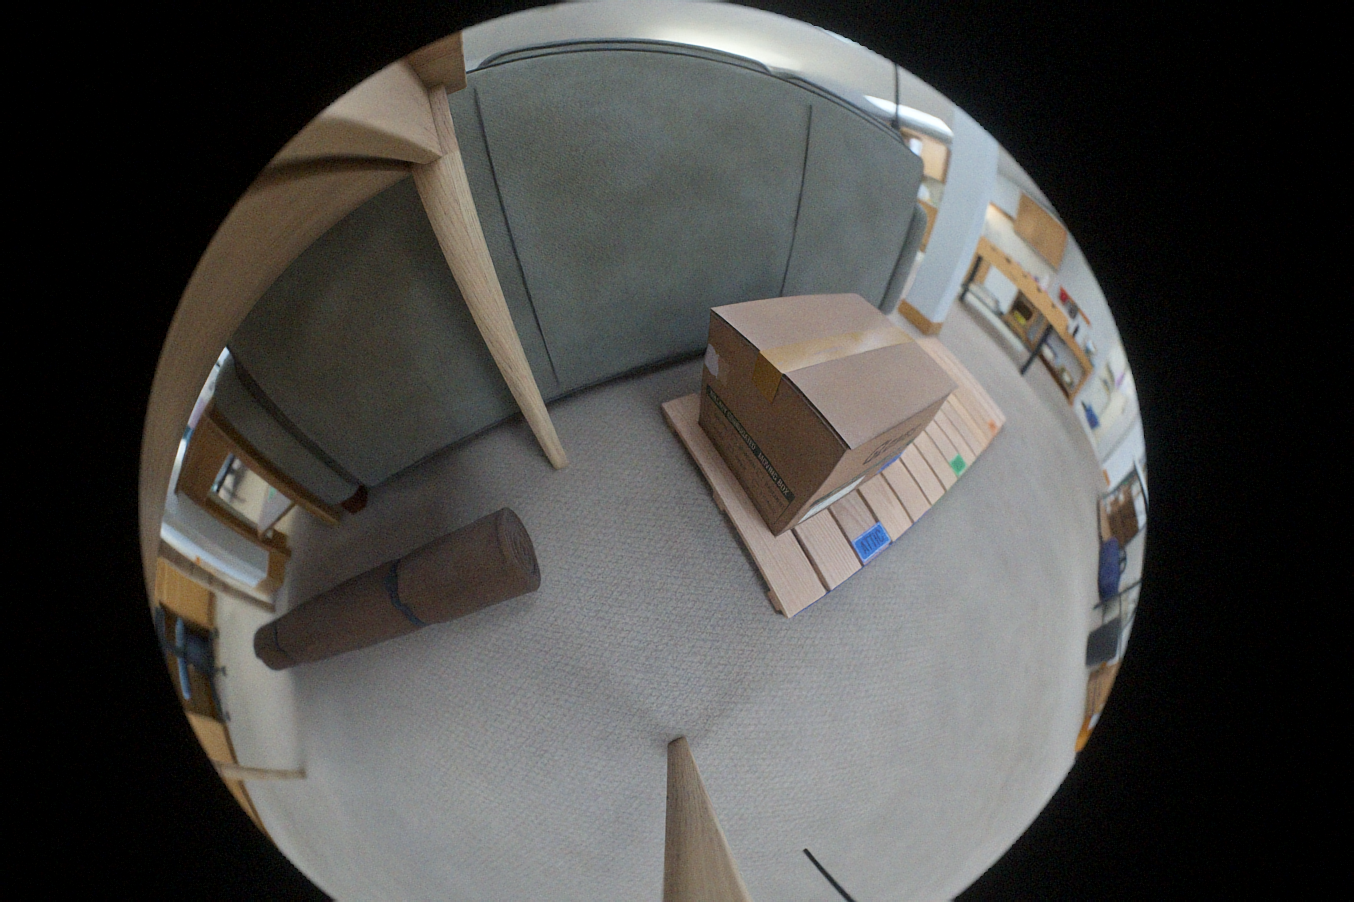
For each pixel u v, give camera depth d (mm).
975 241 414
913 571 512
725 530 590
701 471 651
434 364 448
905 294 1168
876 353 366
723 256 497
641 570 565
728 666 478
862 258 552
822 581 506
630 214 376
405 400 472
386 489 689
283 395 280
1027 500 537
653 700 459
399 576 423
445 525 628
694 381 775
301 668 437
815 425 327
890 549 541
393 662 483
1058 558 401
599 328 559
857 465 377
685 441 645
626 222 387
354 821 226
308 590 553
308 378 300
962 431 634
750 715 434
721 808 352
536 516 626
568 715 451
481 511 639
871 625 477
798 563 512
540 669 489
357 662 473
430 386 479
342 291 243
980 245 668
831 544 522
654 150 268
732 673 471
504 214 293
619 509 623
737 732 421
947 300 763
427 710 441
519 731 434
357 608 394
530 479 667
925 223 418
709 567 560
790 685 450
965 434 629
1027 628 356
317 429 386
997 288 1297
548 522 618
